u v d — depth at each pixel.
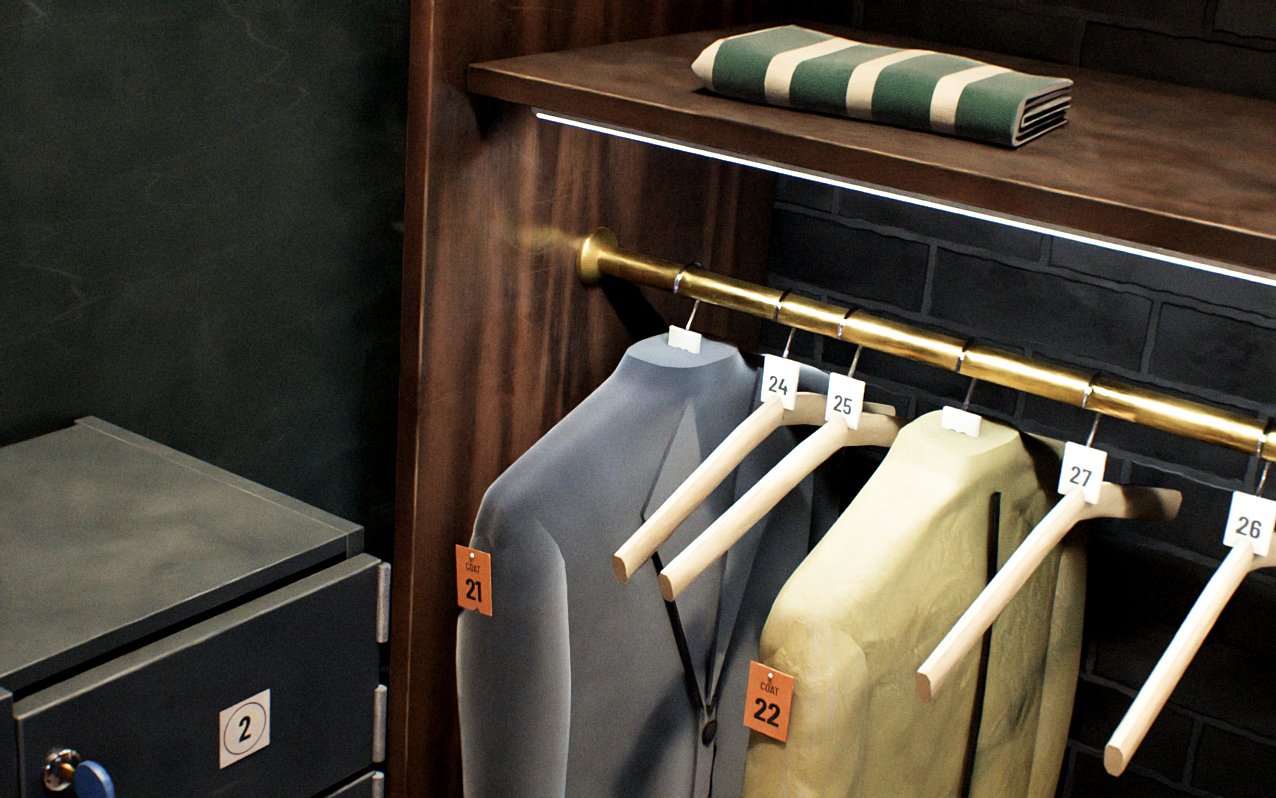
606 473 1.417
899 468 1.341
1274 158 1.240
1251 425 1.236
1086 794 1.724
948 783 1.443
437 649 1.512
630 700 1.518
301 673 1.038
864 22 1.663
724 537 1.336
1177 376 1.570
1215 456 1.567
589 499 1.406
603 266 1.527
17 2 1.082
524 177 1.437
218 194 1.252
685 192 1.632
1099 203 1.083
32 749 0.888
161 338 1.245
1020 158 1.176
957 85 1.212
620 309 1.598
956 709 1.409
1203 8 1.480
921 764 1.382
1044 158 1.181
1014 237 1.628
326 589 1.036
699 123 1.238
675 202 1.623
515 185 1.431
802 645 1.230
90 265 1.179
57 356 1.177
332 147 1.329
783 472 1.380
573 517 1.397
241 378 1.317
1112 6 1.524
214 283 1.271
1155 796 1.682
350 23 1.310
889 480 1.333
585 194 1.510
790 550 1.661
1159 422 1.269
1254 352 1.525
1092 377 1.293
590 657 1.458
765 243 1.772
